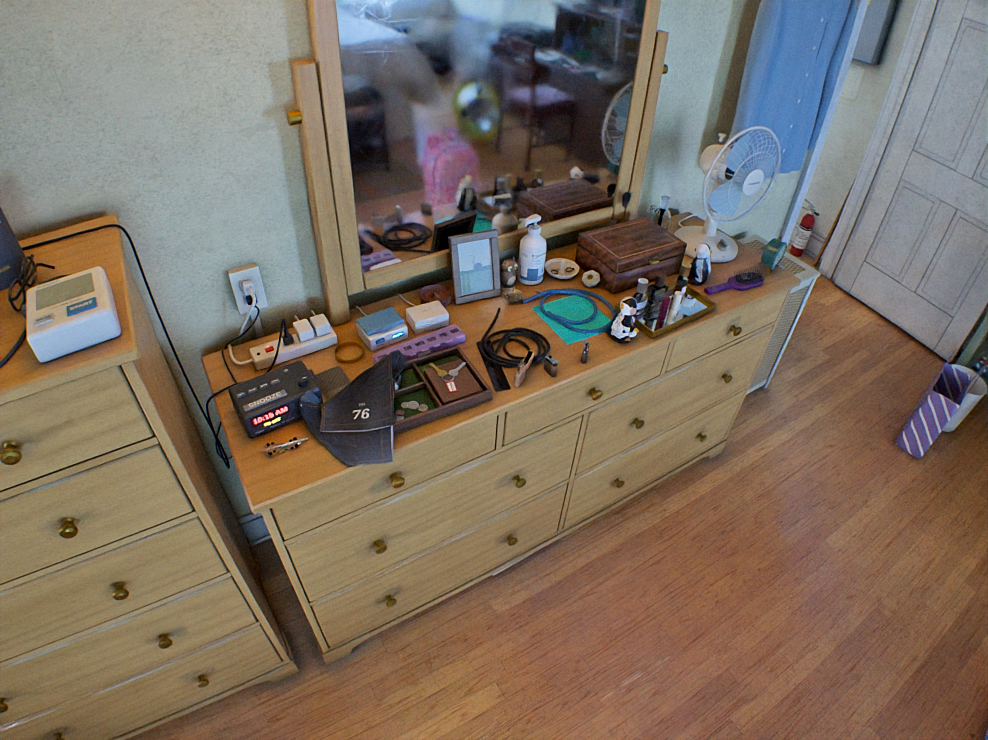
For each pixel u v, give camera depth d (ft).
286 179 4.071
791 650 5.348
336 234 4.236
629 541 6.333
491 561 5.653
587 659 5.329
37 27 2.700
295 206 4.233
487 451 4.421
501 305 5.014
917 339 9.258
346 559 4.313
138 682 4.008
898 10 8.116
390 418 3.826
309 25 3.509
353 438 3.757
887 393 8.260
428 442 3.899
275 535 3.719
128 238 3.377
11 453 2.365
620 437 5.488
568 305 5.038
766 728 4.781
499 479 4.767
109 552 3.133
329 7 3.273
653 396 5.345
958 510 6.595
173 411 3.542
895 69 8.205
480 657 5.329
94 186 3.386
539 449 4.814
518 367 4.177
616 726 4.850
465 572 5.502
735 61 5.663
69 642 3.376
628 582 5.954
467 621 5.601
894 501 6.731
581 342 4.669
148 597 3.521
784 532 6.418
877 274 9.620
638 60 4.726
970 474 7.043
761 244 7.379
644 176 6.005
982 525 6.403
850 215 9.863
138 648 3.771
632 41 4.587
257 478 3.561
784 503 6.730
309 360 4.409
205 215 3.907
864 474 7.068
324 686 5.052
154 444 2.885
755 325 5.648
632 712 4.944
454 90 4.074
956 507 6.632
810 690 5.027
